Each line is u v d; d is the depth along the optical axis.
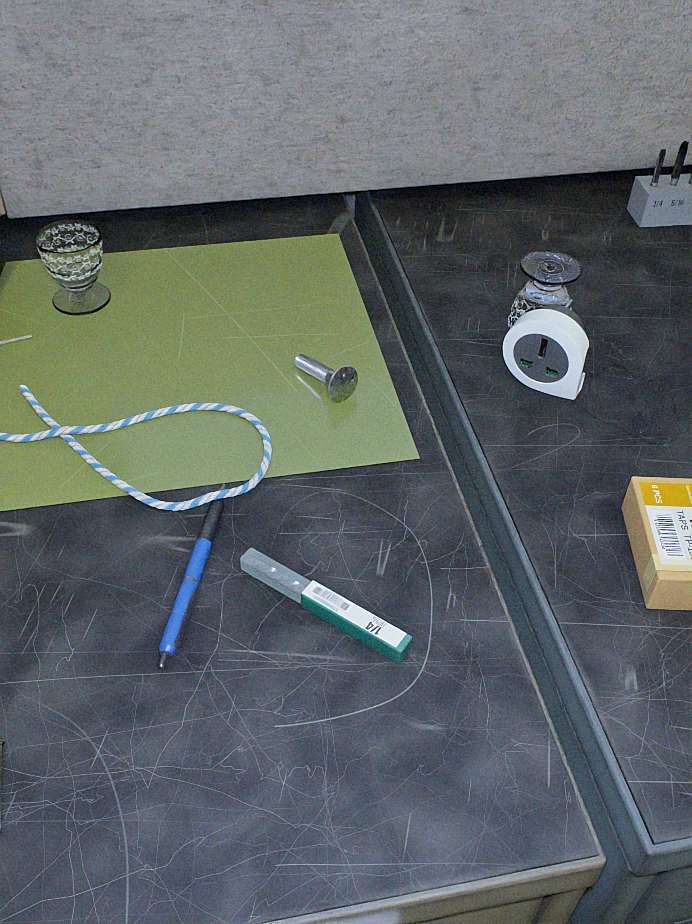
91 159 0.787
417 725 0.489
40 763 0.469
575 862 0.443
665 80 0.841
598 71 0.822
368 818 0.453
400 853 0.441
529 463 0.632
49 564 0.561
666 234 0.850
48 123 0.759
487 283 0.787
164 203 0.829
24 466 0.618
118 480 0.603
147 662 0.513
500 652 0.523
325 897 0.426
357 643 0.525
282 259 0.805
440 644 0.526
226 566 0.563
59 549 0.569
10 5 0.692
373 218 0.878
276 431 0.648
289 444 0.639
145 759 0.472
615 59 0.817
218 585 0.552
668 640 0.531
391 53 0.774
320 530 0.585
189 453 0.630
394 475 0.621
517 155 0.865
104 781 0.463
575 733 0.524
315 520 0.591
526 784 0.467
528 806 0.459
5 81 0.729
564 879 0.446
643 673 0.515
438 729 0.488
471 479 0.666
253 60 0.756
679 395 0.687
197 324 0.735
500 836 0.448
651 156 0.894
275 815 0.453
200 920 0.417
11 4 0.692
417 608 0.543
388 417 0.661
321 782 0.465
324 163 0.832
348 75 0.780
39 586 0.549
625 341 0.733
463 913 0.464
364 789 0.463
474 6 0.760
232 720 0.489
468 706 0.498
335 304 0.758
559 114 0.844
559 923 0.508
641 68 0.828
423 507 0.601
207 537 0.567
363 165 0.841
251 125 0.794
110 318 0.738
